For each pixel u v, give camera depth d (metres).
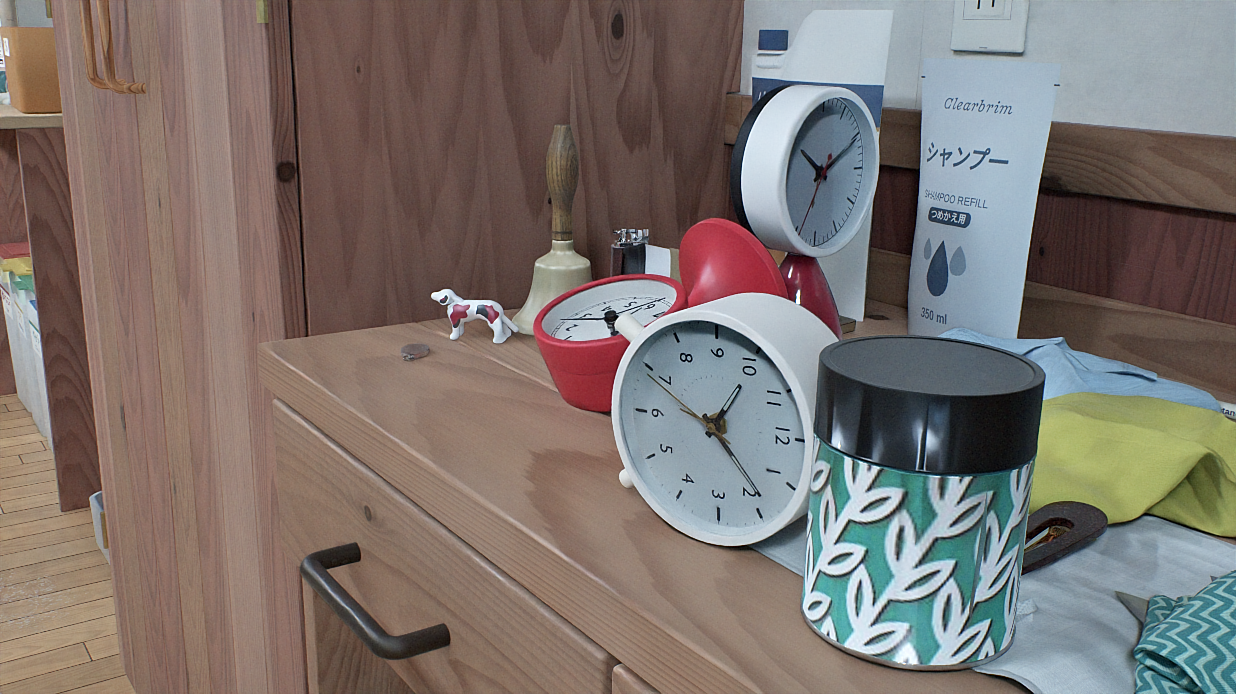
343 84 0.940
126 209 1.379
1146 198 0.818
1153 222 0.827
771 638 0.455
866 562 0.429
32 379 2.958
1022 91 0.808
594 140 1.092
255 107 0.940
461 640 0.625
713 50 1.149
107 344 1.589
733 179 0.769
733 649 0.446
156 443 1.419
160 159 1.215
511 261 1.070
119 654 1.977
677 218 1.172
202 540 1.292
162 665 1.580
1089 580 0.507
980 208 0.830
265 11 0.888
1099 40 0.851
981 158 0.829
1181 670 0.411
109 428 1.663
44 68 2.348
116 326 1.522
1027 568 0.506
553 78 1.051
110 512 1.750
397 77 0.965
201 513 1.279
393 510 0.679
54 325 2.441
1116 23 0.838
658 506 0.548
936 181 0.865
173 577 1.444
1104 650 0.441
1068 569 0.517
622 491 0.597
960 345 0.470
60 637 2.027
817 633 0.454
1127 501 0.560
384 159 0.975
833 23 0.936
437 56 0.981
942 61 0.871
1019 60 0.908
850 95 0.776
